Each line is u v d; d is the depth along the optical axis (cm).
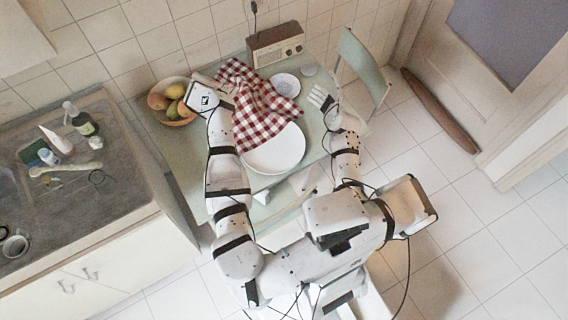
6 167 141.6
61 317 174.7
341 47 189.3
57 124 149.0
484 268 213.2
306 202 86.5
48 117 150.6
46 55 95.4
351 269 100.9
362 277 118.2
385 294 207.8
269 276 87.4
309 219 83.1
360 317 167.8
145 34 147.3
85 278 153.3
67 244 129.4
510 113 208.4
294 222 224.8
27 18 85.8
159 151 215.4
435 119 250.0
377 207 93.9
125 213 133.6
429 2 220.1
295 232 222.3
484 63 209.9
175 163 158.5
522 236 220.5
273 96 168.6
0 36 86.0
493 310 204.1
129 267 168.0
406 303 205.8
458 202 229.4
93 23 132.6
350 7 198.7
